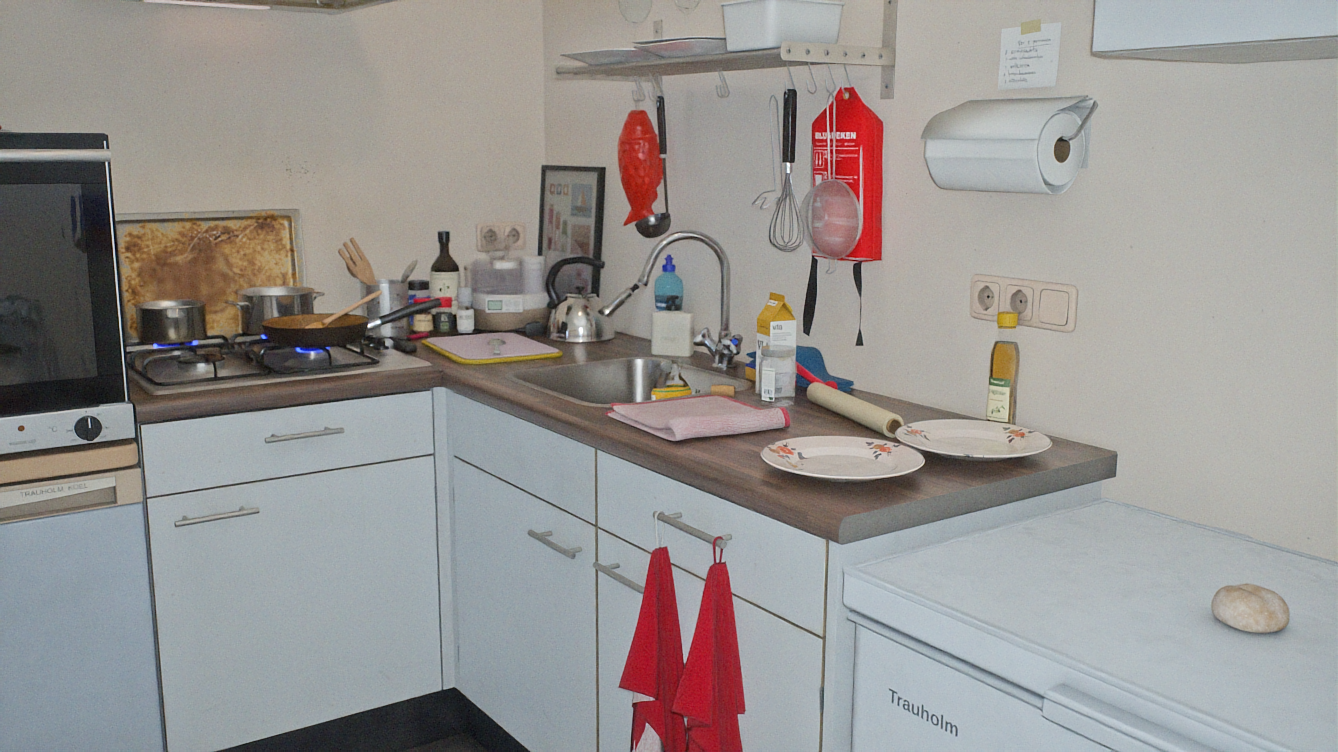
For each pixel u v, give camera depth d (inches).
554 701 93.24
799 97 96.81
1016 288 80.63
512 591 97.26
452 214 126.56
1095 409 77.00
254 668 98.27
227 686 97.22
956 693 56.44
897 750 60.17
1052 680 51.13
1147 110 71.76
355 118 118.99
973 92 82.32
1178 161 70.48
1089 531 67.33
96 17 104.54
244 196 114.13
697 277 110.84
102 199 84.56
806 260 98.23
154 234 109.96
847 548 64.59
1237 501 69.74
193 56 109.54
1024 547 64.61
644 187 110.68
